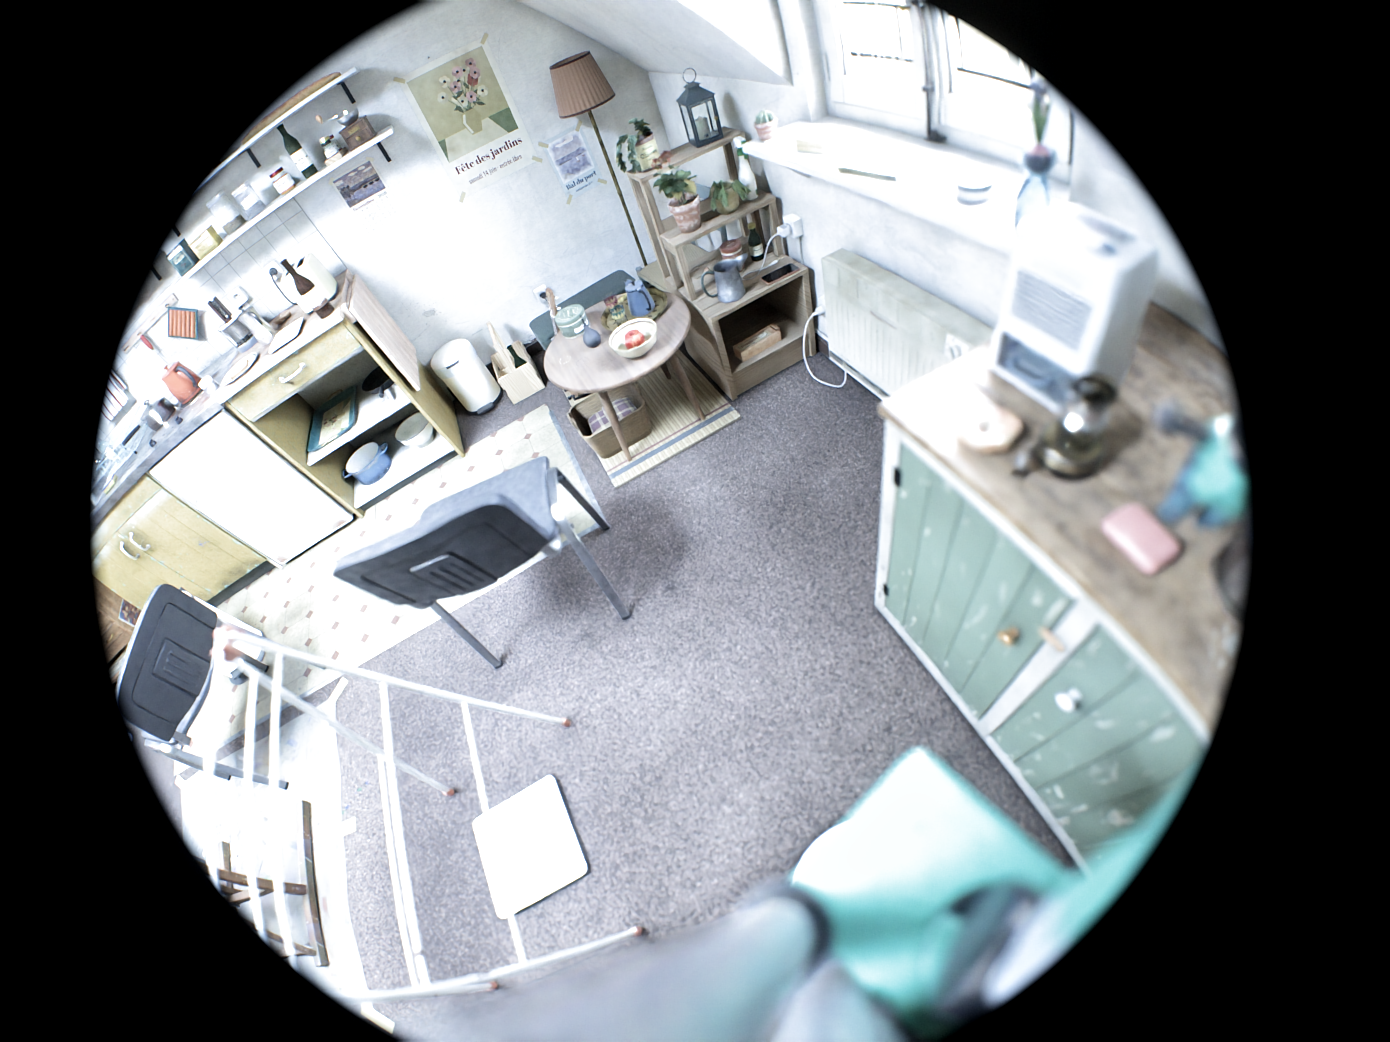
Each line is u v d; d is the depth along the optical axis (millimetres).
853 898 427
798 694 1435
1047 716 870
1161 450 649
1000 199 925
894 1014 360
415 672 1886
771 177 1812
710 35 1300
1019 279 667
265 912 1466
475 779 1571
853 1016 315
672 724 1494
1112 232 566
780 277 1894
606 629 1746
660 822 1347
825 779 1289
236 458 2048
